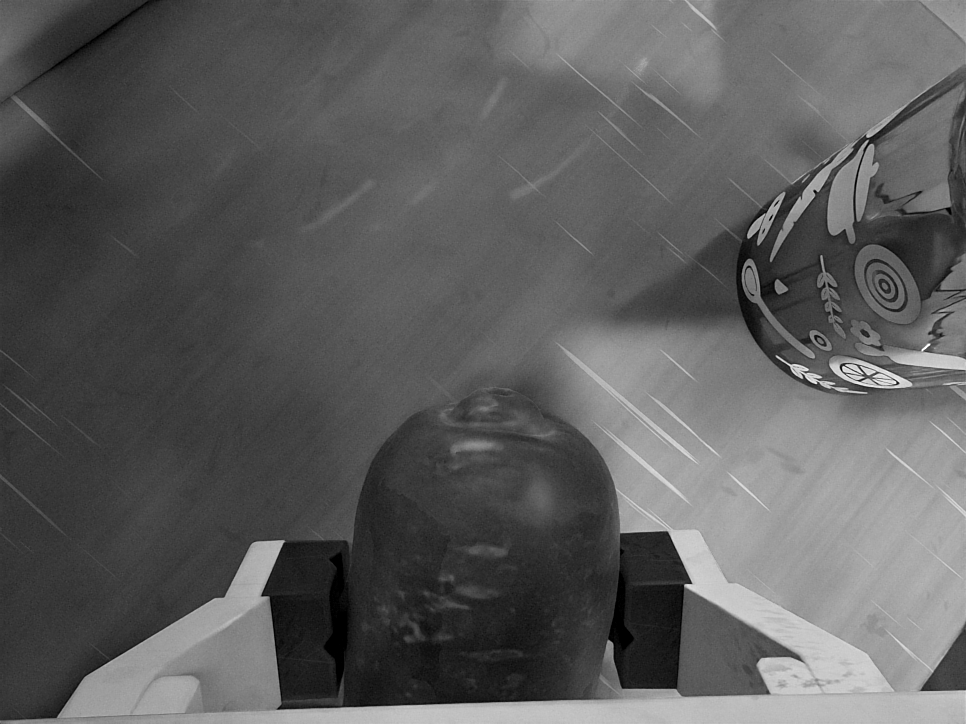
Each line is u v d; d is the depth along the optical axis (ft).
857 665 0.299
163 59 0.718
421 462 0.324
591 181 0.746
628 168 0.751
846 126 0.779
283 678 0.369
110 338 0.685
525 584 0.310
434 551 0.311
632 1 0.771
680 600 0.362
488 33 0.753
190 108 0.715
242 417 0.689
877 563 0.731
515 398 0.353
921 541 0.738
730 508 0.723
